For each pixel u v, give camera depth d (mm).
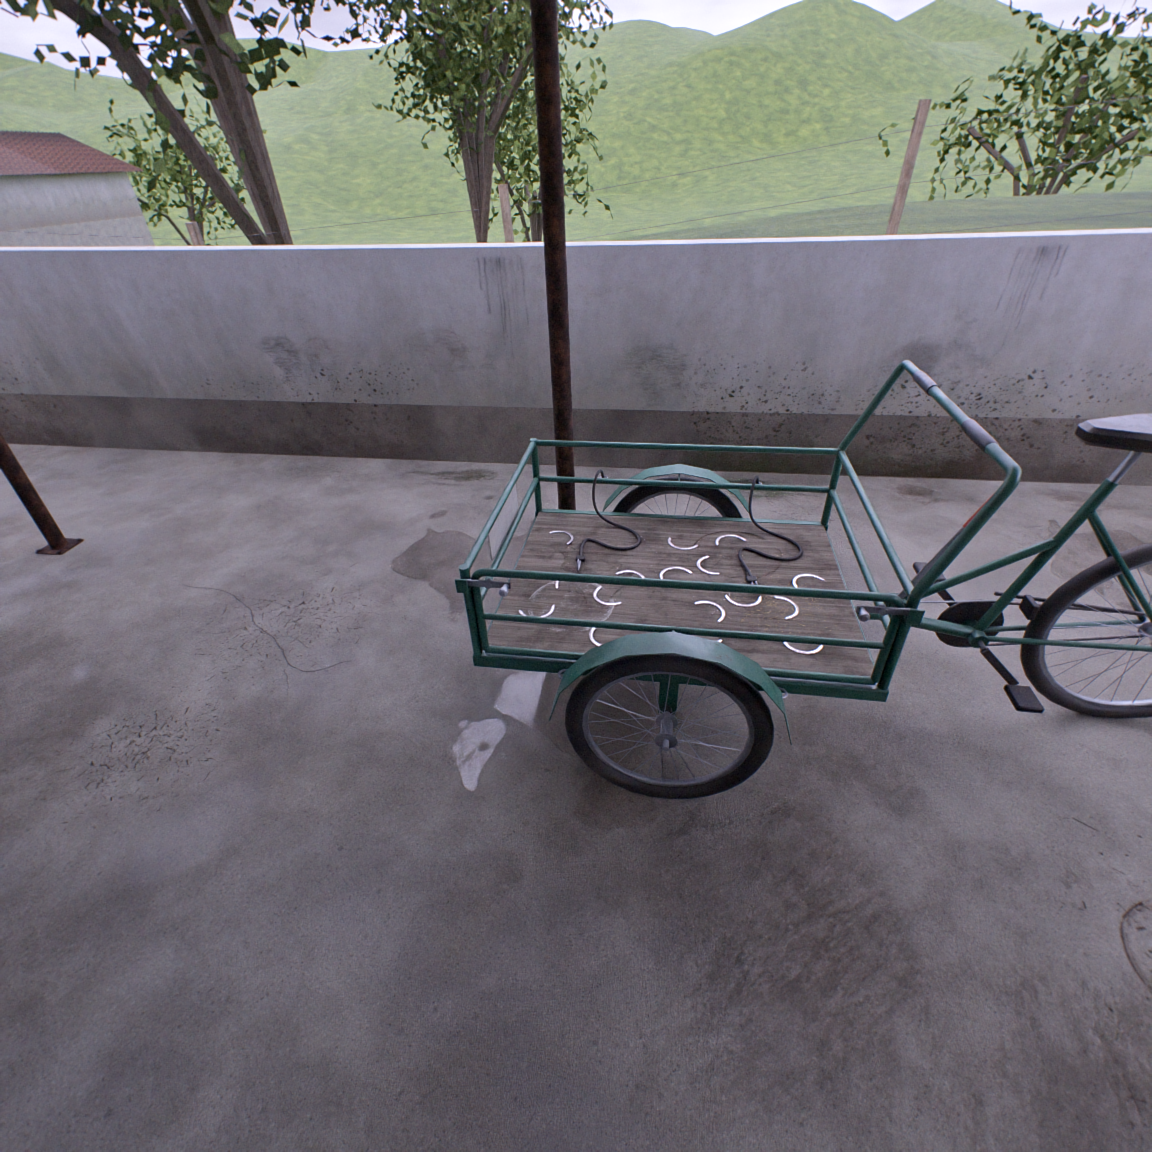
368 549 2873
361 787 1780
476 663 1626
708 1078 1202
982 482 3240
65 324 3557
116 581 2714
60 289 3439
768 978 1341
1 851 1654
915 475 3296
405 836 1647
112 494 3442
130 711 2061
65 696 2130
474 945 1415
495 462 3639
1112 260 2636
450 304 3155
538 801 1723
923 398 3066
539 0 1550
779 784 1745
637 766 1810
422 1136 1146
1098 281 2685
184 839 1663
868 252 2748
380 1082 1214
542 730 1934
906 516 2972
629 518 2196
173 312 3413
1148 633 1743
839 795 1710
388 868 1575
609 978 1350
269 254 3153
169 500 3360
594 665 1436
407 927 1453
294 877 1564
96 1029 1307
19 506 3351
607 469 3522
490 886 1527
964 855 1559
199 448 3908
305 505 3263
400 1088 1205
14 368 3780
